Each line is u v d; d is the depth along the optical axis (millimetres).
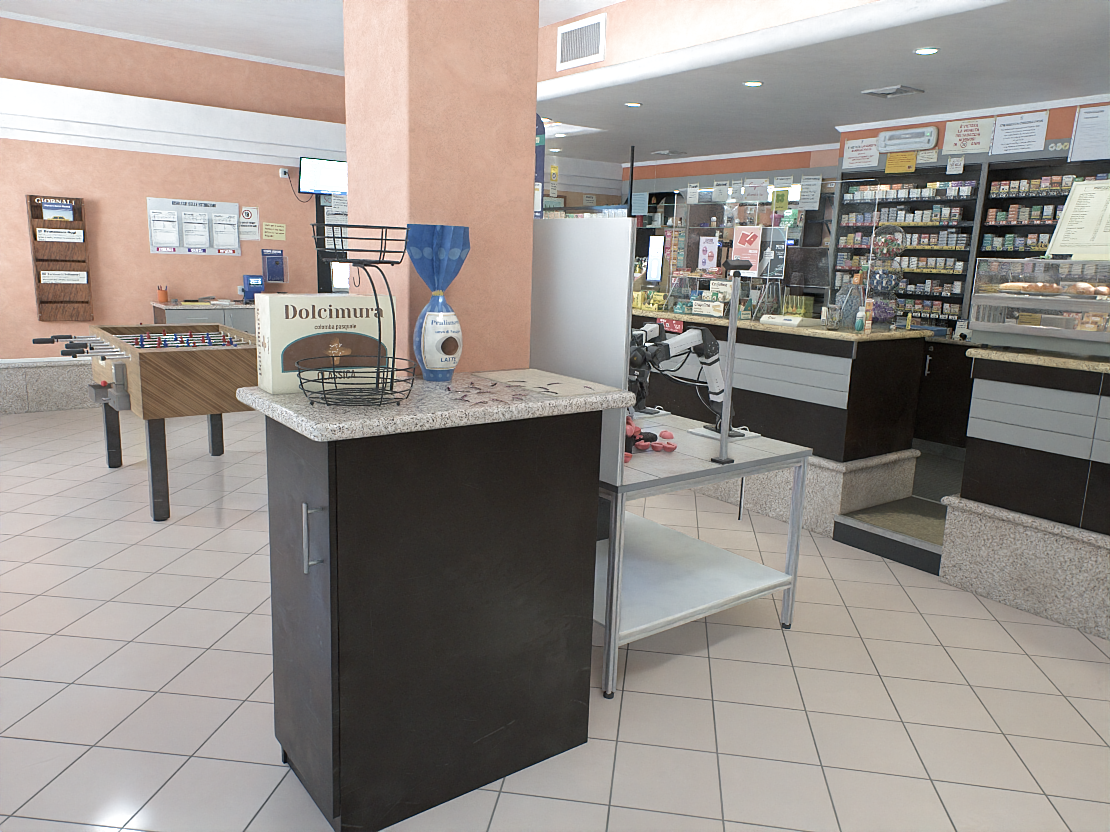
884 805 2327
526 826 2185
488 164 2485
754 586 3211
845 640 3304
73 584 3595
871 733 2670
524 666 2350
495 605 2248
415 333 2329
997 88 5024
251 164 7606
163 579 3670
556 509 2318
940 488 5031
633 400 2270
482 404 2032
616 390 2285
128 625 3234
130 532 4233
